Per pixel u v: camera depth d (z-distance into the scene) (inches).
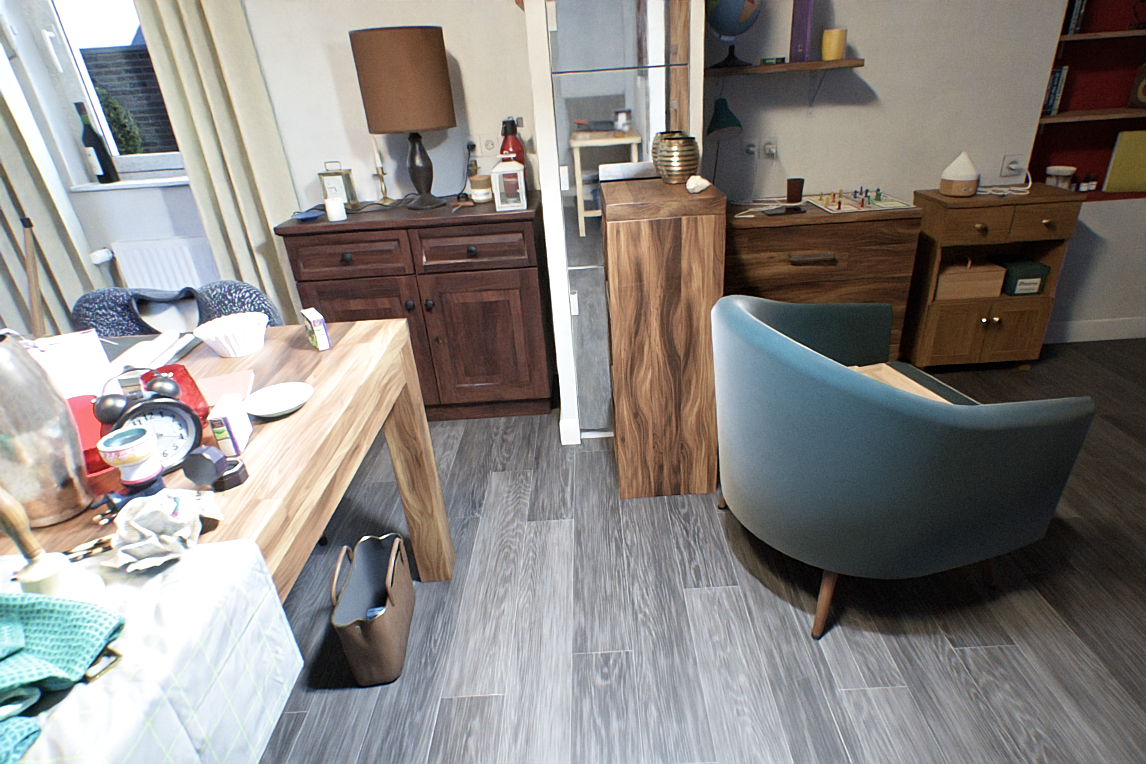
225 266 97.70
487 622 65.11
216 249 95.86
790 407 52.06
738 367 55.89
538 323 94.98
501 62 94.01
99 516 33.68
